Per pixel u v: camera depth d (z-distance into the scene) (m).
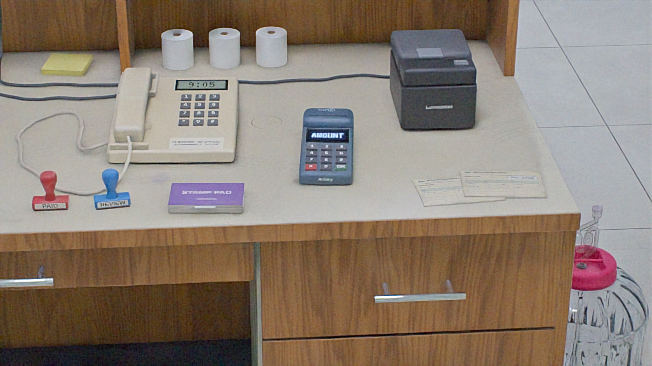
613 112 4.192
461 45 2.353
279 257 2.096
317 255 2.099
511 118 2.371
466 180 2.164
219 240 2.057
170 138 2.230
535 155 2.249
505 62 2.512
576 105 4.235
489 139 2.300
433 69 2.276
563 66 4.498
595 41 4.684
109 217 2.067
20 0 2.577
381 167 2.210
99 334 2.925
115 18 2.607
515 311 2.173
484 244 2.113
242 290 2.903
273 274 2.108
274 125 2.344
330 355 2.185
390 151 2.260
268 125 2.344
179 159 2.211
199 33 2.634
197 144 2.218
